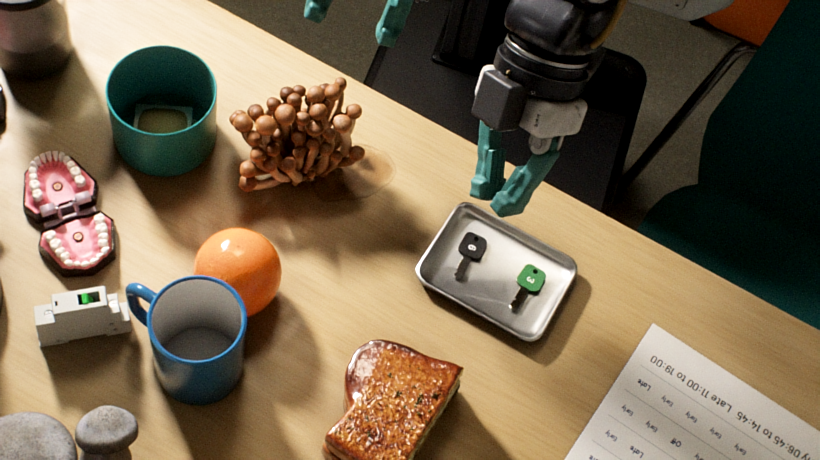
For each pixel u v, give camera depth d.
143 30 1.279
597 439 1.122
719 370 1.170
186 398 1.077
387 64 1.907
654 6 1.330
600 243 1.223
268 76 1.270
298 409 1.104
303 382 1.116
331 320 1.149
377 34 1.087
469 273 1.186
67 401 1.082
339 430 1.044
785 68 1.454
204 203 1.191
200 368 1.017
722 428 1.142
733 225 1.596
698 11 1.323
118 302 1.087
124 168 1.199
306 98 1.179
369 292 1.167
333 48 2.217
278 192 1.207
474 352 1.151
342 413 1.107
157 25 1.284
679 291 1.208
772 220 1.593
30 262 1.140
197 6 1.302
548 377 1.147
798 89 1.467
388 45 1.086
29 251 1.145
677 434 1.134
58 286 1.132
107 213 1.173
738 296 1.213
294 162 1.160
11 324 1.109
